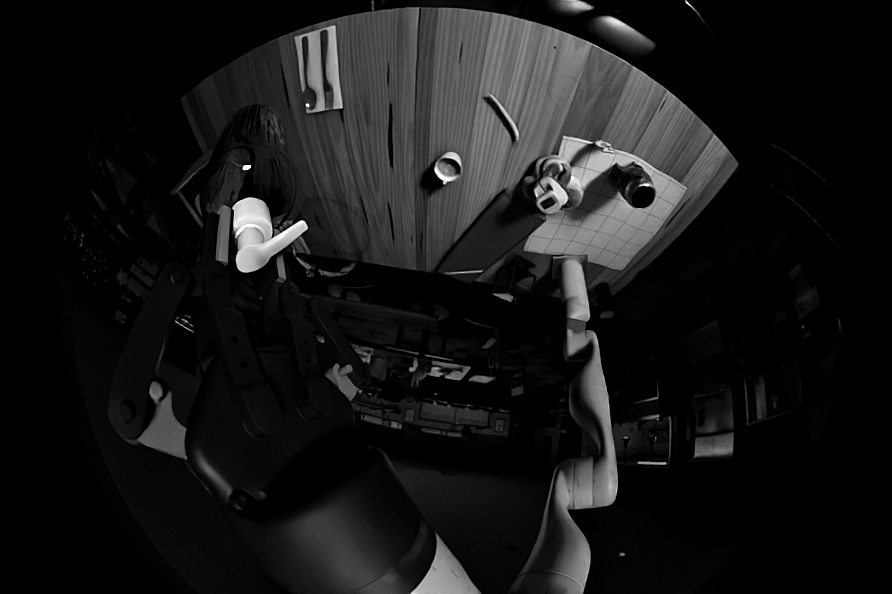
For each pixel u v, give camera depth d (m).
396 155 0.490
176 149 0.662
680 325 2.252
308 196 0.621
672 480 1.801
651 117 0.256
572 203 0.478
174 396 2.460
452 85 0.327
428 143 0.456
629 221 0.516
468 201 0.595
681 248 1.248
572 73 0.251
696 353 3.053
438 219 0.670
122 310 2.318
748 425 0.886
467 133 0.422
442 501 3.438
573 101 0.302
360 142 0.458
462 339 3.755
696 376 3.955
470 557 1.589
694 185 0.328
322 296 2.052
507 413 5.415
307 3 0.184
